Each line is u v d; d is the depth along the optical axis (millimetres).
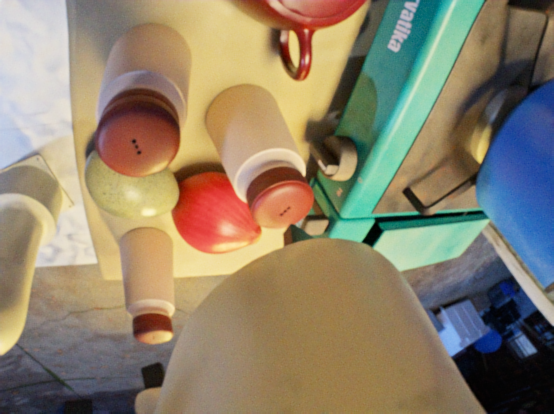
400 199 264
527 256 178
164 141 118
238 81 221
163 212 221
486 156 196
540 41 143
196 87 214
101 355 2074
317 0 142
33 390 2292
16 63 281
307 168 310
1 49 266
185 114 142
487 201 210
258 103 207
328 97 257
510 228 189
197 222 225
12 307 262
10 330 254
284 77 231
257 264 61
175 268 357
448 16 147
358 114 233
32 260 326
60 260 541
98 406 3348
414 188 260
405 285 52
